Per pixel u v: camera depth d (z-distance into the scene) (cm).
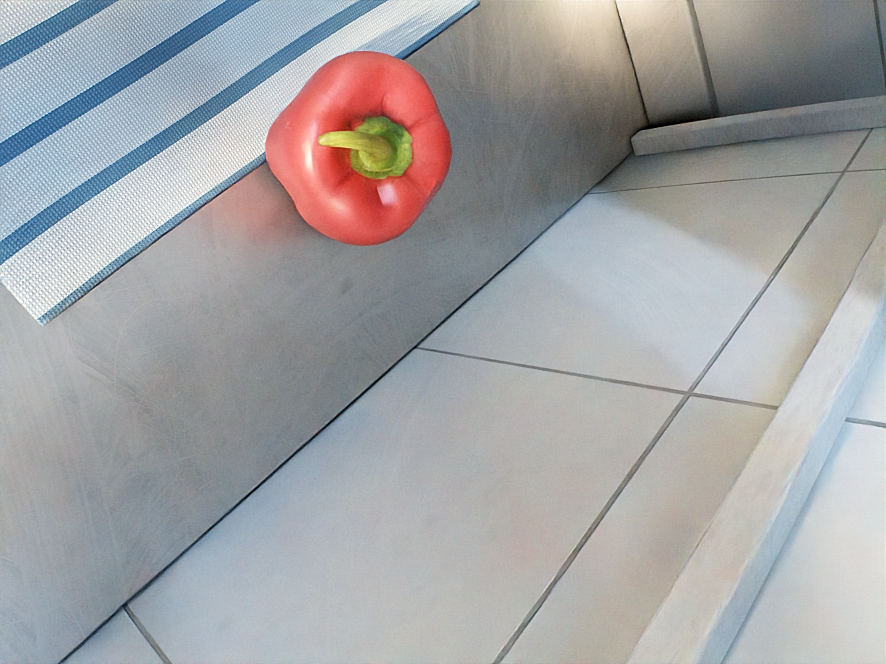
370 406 35.2
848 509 19.0
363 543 26.2
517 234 43.5
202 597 27.3
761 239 33.7
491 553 23.1
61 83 24.9
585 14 46.4
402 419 32.8
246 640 24.2
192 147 28.6
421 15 36.4
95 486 27.2
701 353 27.9
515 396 30.6
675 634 16.3
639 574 20.1
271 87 30.8
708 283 32.2
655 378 27.7
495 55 40.8
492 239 42.0
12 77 23.7
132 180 27.0
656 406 26.2
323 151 26.1
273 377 32.3
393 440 31.5
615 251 39.2
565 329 33.9
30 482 25.5
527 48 42.7
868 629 15.8
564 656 18.8
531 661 19.0
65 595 26.6
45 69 24.4
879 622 15.9
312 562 26.5
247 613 25.5
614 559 20.9
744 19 44.7
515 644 19.7
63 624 26.6
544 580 21.3
